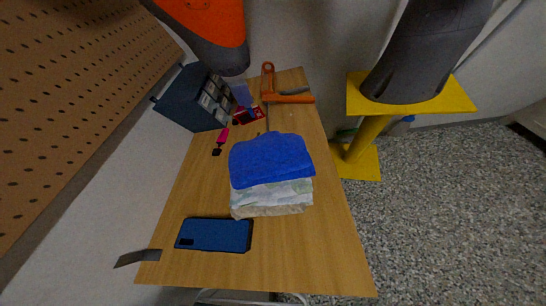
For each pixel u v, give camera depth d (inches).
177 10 6.86
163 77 16.98
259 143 12.81
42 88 8.20
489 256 29.70
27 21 8.17
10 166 6.87
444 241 32.42
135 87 13.01
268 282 8.95
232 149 13.63
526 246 29.39
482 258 29.75
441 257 31.10
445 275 29.53
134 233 11.46
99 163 10.36
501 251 29.74
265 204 10.18
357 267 8.46
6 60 7.32
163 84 16.79
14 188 6.86
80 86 9.67
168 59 17.23
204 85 18.46
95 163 10.17
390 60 14.39
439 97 16.30
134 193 11.99
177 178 15.62
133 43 13.63
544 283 26.40
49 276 7.67
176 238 11.07
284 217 10.94
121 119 11.50
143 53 14.38
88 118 9.73
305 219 10.54
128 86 12.47
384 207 38.69
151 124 14.51
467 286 28.12
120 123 11.40
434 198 37.41
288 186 10.29
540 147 38.76
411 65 13.47
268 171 10.13
